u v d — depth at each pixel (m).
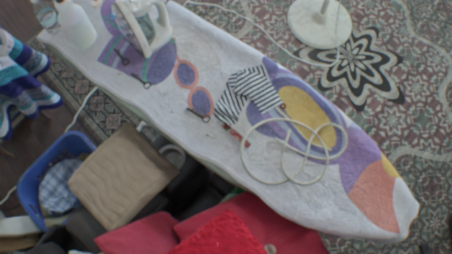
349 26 2.273
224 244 0.941
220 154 1.119
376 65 2.213
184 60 1.225
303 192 1.081
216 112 1.149
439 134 2.061
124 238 0.989
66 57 1.234
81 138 1.830
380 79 2.181
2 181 1.974
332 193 1.079
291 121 1.149
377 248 1.849
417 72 2.199
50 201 1.774
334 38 2.237
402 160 2.012
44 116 2.019
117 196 1.202
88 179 1.219
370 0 2.381
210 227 0.979
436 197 1.934
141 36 1.106
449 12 2.368
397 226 1.035
